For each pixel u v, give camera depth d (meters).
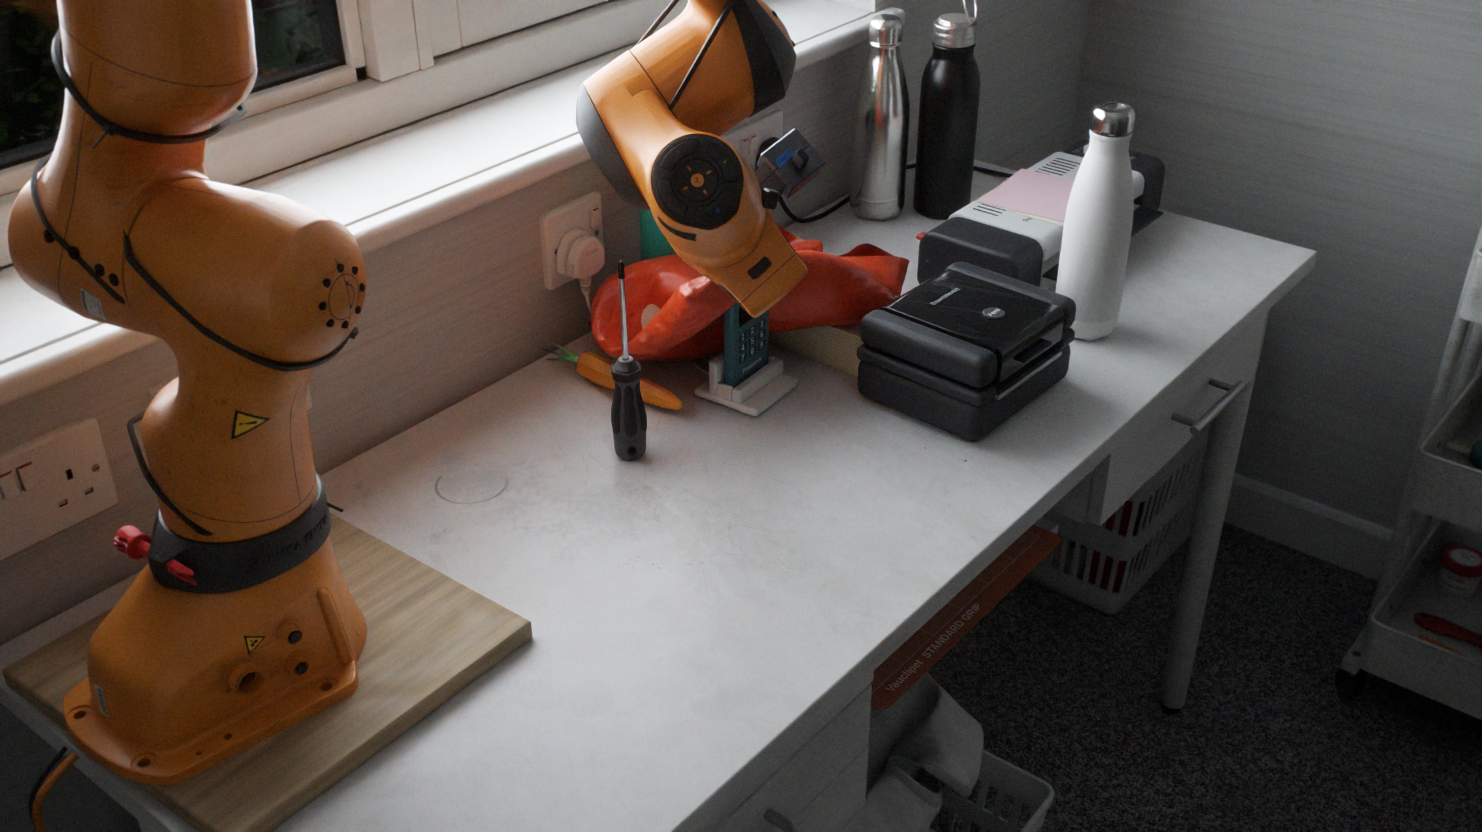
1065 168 1.814
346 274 0.931
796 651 1.169
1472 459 1.997
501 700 1.124
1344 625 2.329
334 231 0.932
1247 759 2.084
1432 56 2.051
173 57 0.875
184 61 0.879
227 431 0.984
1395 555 2.086
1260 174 2.278
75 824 1.317
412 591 1.209
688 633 1.189
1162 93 2.326
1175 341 1.598
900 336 1.422
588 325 1.638
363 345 1.390
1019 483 1.368
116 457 1.222
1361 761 2.079
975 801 2.018
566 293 1.591
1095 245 1.532
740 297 1.240
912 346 1.415
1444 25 2.026
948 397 1.415
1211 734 2.125
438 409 1.497
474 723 1.103
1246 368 1.762
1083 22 2.347
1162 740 2.115
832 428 1.452
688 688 1.133
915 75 2.003
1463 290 1.875
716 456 1.410
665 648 1.173
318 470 1.398
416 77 1.525
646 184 1.105
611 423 1.397
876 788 1.719
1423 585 2.240
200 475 1.004
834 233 1.842
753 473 1.385
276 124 1.412
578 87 1.635
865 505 1.339
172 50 0.873
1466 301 1.783
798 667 1.153
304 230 0.914
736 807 1.135
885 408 1.483
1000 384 1.427
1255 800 2.017
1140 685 2.213
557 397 1.506
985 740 2.116
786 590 1.235
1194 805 2.011
